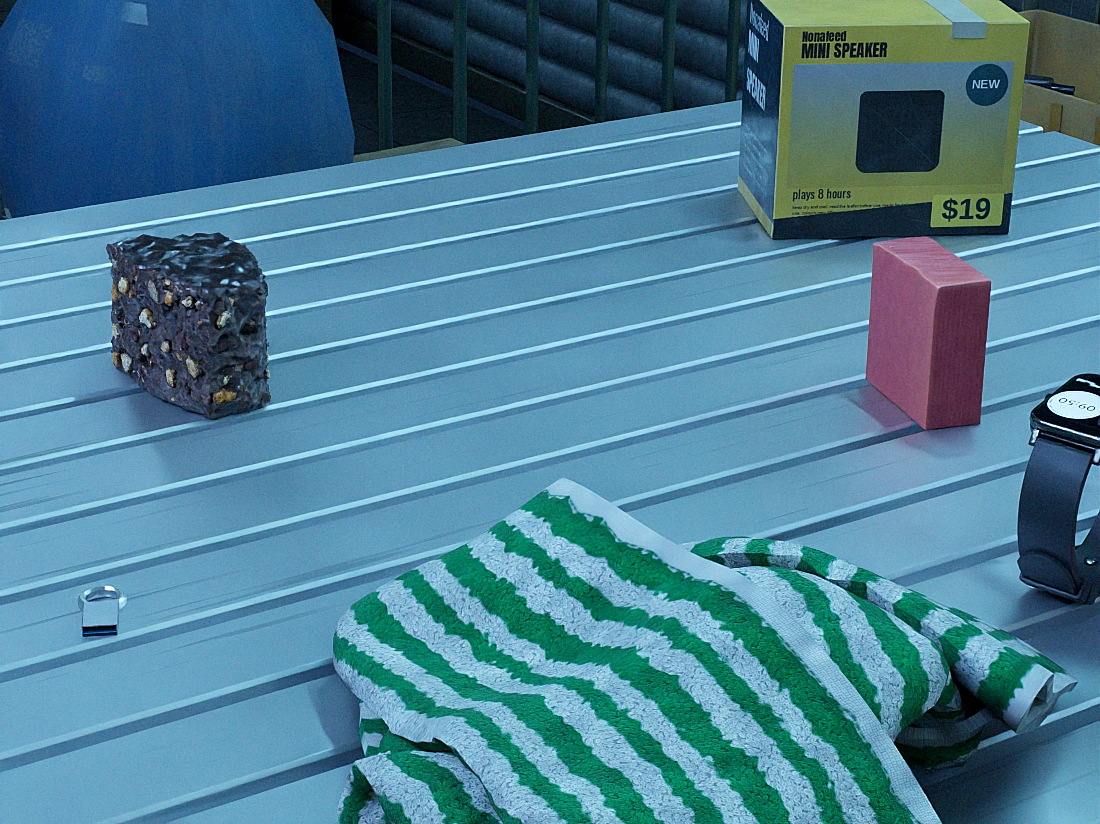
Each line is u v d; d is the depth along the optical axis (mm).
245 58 1944
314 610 781
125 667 742
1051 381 992
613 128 1366
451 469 893
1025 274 1125
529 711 625
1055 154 1328
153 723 717
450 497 869
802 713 615
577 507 704
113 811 662
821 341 1046
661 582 670
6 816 659
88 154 1939
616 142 1337
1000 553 843
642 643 644
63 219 1183
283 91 1981
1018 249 1162
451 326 1054
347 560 817
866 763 606
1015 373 1000
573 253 1147
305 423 934
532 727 618
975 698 713
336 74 2051
